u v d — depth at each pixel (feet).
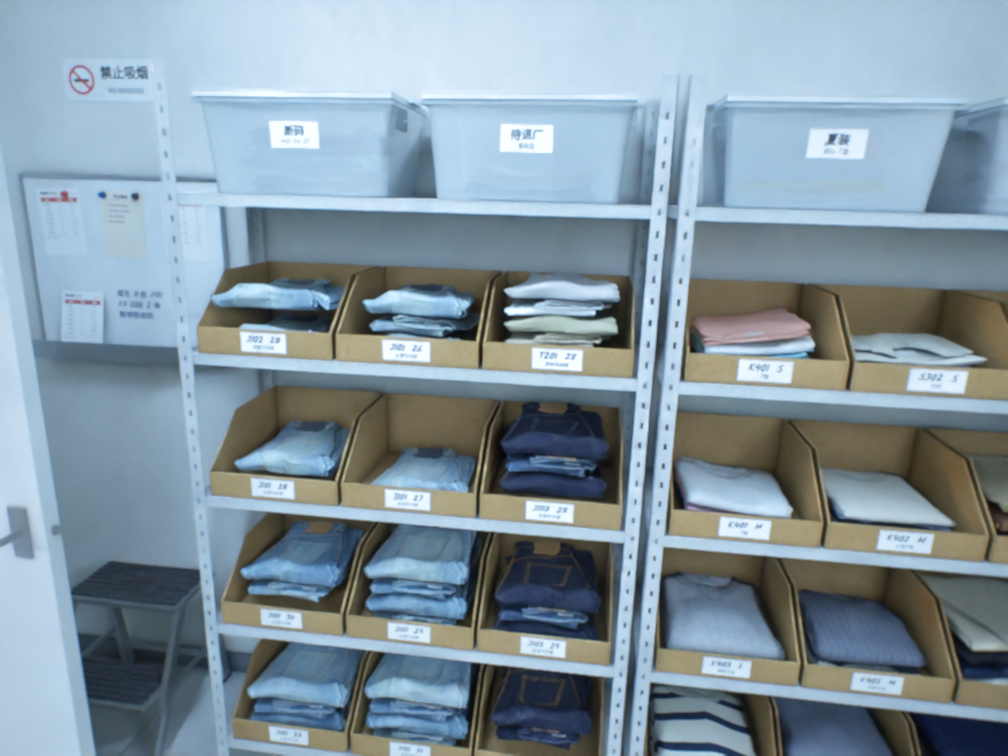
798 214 4.794
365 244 6.755
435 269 6.629
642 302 6.469
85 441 7.771
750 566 6.967
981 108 4.820
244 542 6.680
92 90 6.726
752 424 6.594
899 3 5.636
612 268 6.491
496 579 7.149
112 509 7.956
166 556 8.021
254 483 5.957
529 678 6.974
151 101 6.675
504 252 6.590
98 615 8.379
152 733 7.301
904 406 5.028
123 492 7.876
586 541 7.143
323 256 6.844
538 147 5.039
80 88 6.737
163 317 7.207
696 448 6.729
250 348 5.639
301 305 5.652
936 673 5.803
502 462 6.950
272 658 7.471
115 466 7.802
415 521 5.816
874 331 6.226
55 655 4.976
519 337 5.680
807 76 5.862
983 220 4.646
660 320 6.489
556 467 5.705
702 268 6.380
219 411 7.443
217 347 5.678
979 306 5.492
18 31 6.684
